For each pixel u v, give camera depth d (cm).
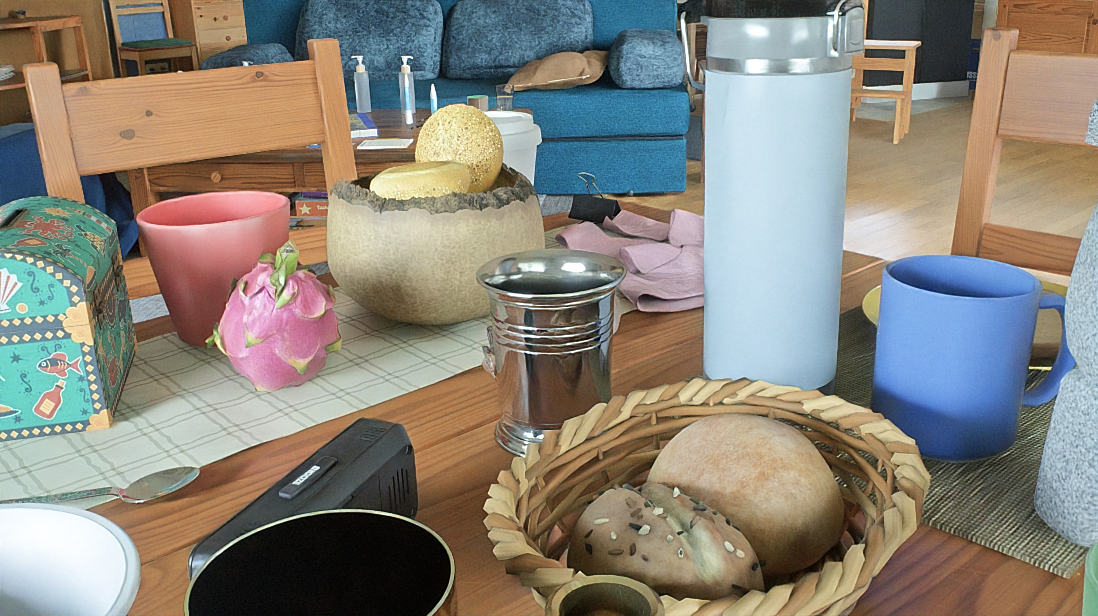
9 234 59.8
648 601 26.4
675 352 71.0
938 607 43.3
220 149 129.1
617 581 27.2
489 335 67.1
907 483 41.8
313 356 62.8
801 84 52.8
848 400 62.5
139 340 76.0
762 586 39.1
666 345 72.3
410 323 75.6
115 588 24.1
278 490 42.9
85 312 58.9
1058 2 553.4
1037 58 123.5
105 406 61.0
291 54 481.8
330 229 74.3
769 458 43.7
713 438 45.1
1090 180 434.2
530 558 37.4
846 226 374.0
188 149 127.0
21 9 561.5
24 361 58.9
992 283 57.0
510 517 40.5
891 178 445.8
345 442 47.0
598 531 40.3
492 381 67.2
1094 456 44.6
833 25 51.9
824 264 56.6
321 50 133.4
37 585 26.9
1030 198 406.9
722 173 56.1
